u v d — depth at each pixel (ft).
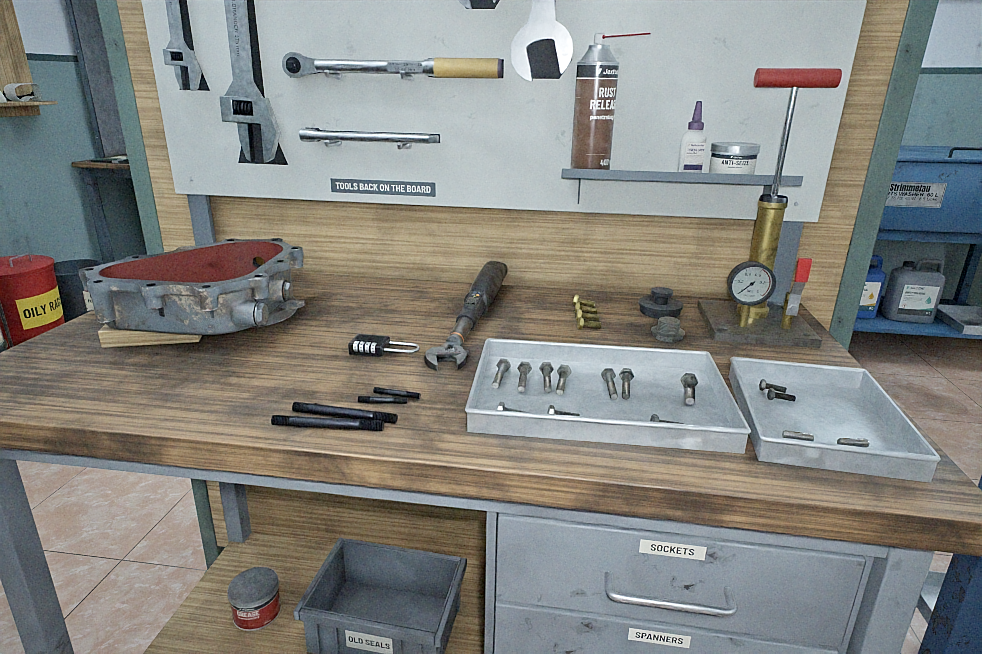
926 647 3.847
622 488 2.006
